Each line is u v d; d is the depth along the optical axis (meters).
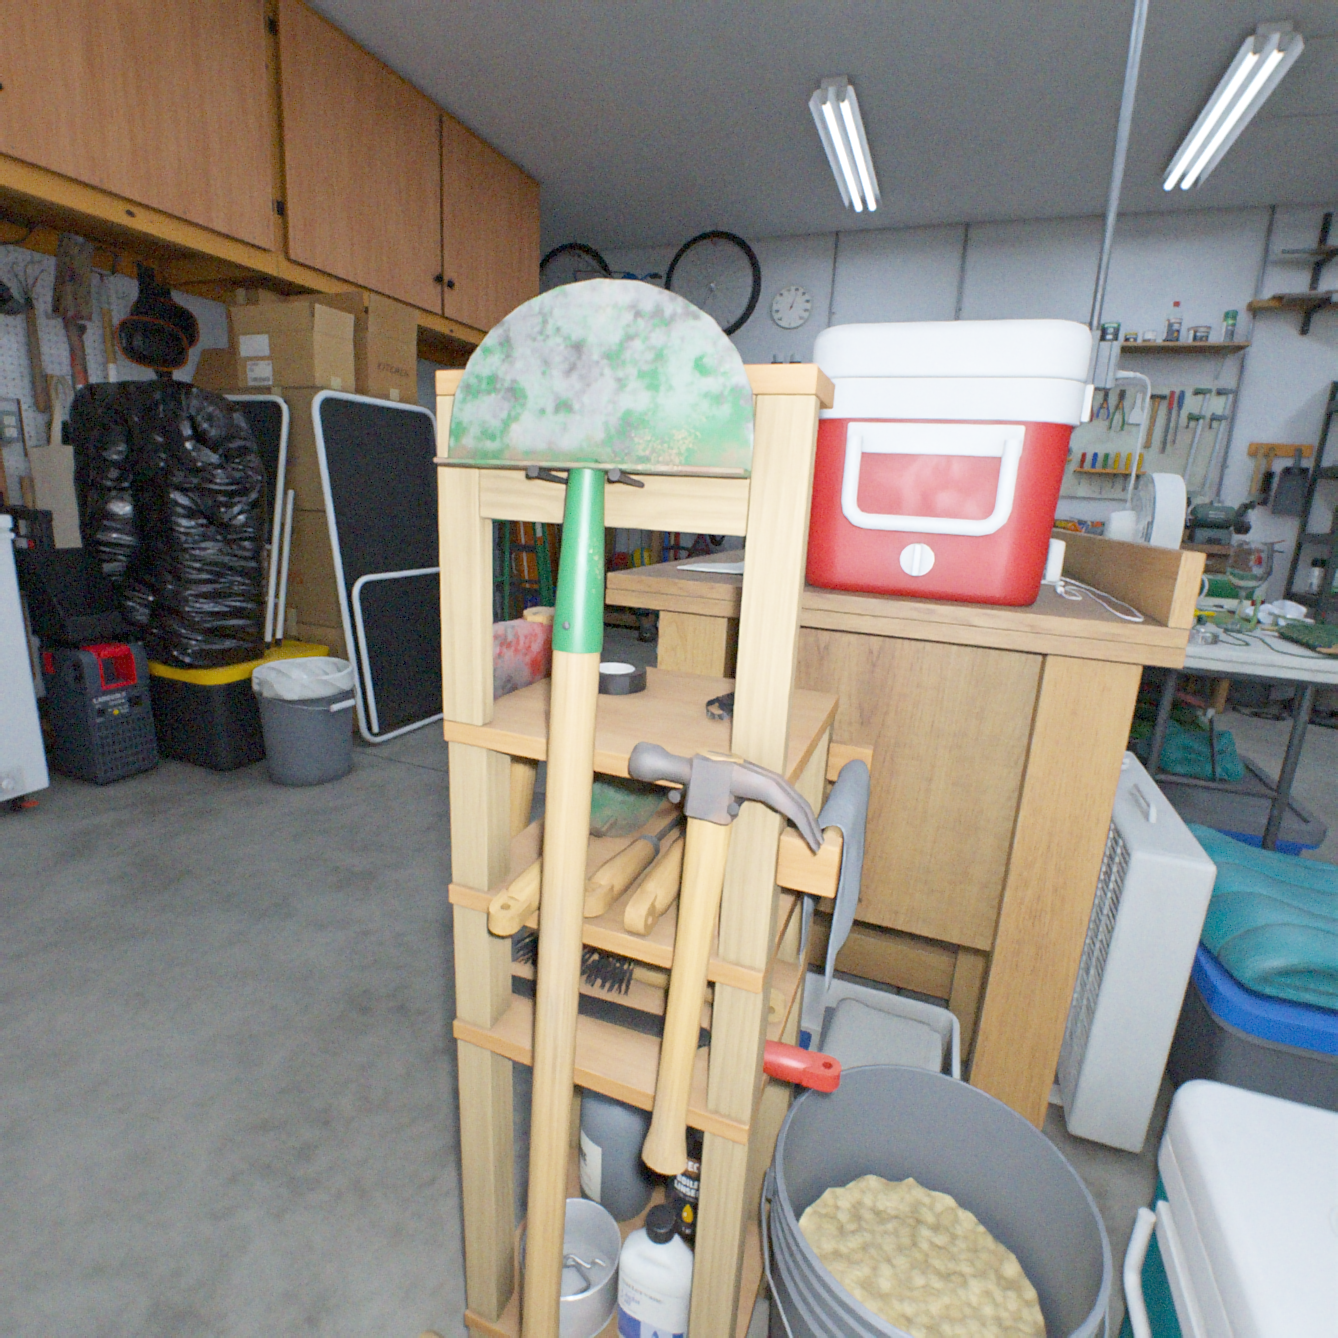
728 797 0.476
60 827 1.956
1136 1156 1.109
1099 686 0.722
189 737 2.404
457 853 0.624
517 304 3.977
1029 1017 0.814
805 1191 0.792
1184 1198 0.683
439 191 3.295
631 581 0.835
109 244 2.584
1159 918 1.017
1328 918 1.103
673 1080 0.510
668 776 0.496
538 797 2.335
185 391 2.100
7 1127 1.047
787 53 2.748
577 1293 0.763
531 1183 0.551
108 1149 1.027
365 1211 0.966
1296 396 3.892
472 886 0.626
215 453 2.171
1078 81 2.799
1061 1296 0.669
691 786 0.485
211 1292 0.851
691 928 0.495
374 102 2.879
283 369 2.569
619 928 0.579
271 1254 0.901
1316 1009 0.994
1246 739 3.363
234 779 2.340
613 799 0.791
